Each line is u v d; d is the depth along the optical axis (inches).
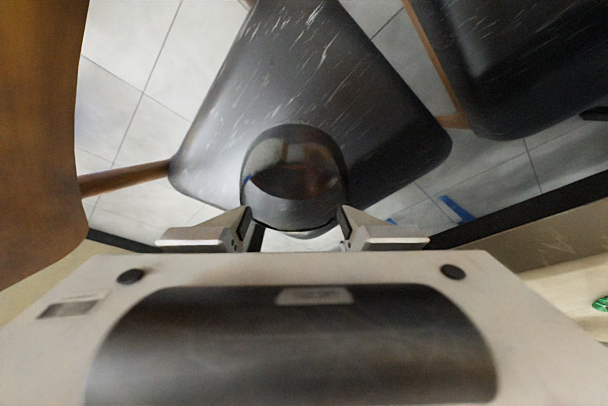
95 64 20.55
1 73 3.54
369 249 2.84
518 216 5.09
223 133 10.86
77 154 28.35
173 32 18.81
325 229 17.93
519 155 29.78
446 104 24.12
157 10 17.69
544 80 9.19
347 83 9.15
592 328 6.03
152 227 41.50
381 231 2.84
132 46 19.52
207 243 2.63
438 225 42.74
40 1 3.21
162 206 36.76
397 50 20.12
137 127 25.58
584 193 4.49
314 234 18.41
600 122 26.16
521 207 5.18
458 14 7.72
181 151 11.96
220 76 9.11
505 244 3.49
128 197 34.89
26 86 3.94
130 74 21.26
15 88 3.84
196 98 23.13
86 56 20.05
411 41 19.61
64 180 6.29
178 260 2.29
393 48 19.99
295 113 10.06
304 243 47.22
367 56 8.54
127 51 19.81
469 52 8.64
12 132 4.34
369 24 18.63
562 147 28.88
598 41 8.12
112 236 42.72
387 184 13.86
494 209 39.07
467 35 8.18
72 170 6.28
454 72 9.91
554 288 3.31
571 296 3.65
